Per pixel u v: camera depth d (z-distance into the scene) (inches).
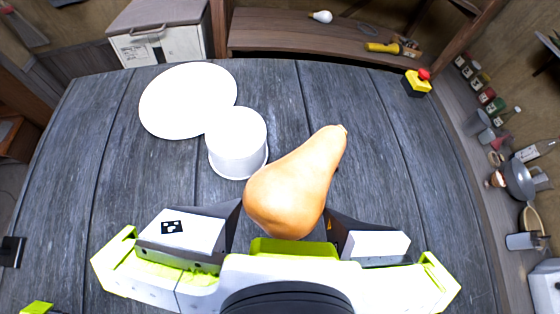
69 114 13.85
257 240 2.98
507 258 18.08
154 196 12.42
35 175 10.78
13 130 34.26
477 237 14.35
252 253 2.74
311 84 19.03
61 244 9.33
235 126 12.57
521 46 23.76
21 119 36.59
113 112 14.71
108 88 15.79
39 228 9.27
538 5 18.70
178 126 15.00
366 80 20.83
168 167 13.50
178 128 14.81
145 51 18.93
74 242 9.67
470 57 34.16
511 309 14.78
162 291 2.54
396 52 27.55
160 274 2.74
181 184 13.14
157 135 13.82
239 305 2.14
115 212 11.34
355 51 26.83
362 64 44.18
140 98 15.74
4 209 32.47
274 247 2.80
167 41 18.59
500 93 30.39
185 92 16.58
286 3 29.69
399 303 2.73
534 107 23.49
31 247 8.53
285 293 2.17
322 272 2.48
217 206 5.05
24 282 7.39
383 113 18.93
